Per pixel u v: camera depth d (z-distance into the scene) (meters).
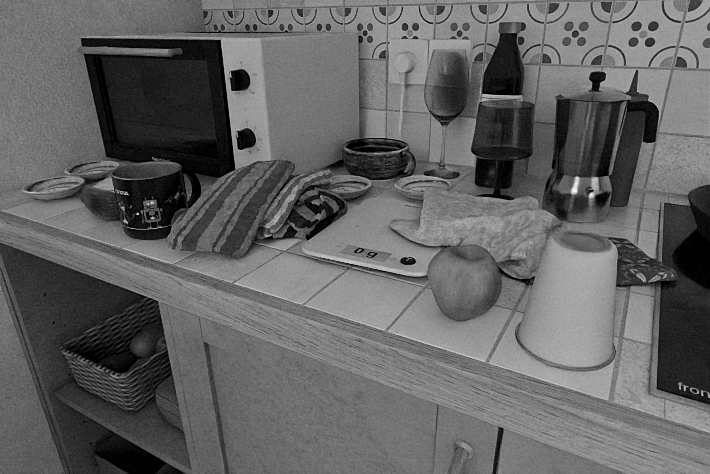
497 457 0.493
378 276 0.588
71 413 1.058
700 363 0.426
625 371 0.426
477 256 0.491
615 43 0.803
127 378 0.906
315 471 0.644
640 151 0.839
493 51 0.900
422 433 0.523
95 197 0.720
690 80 0.771
